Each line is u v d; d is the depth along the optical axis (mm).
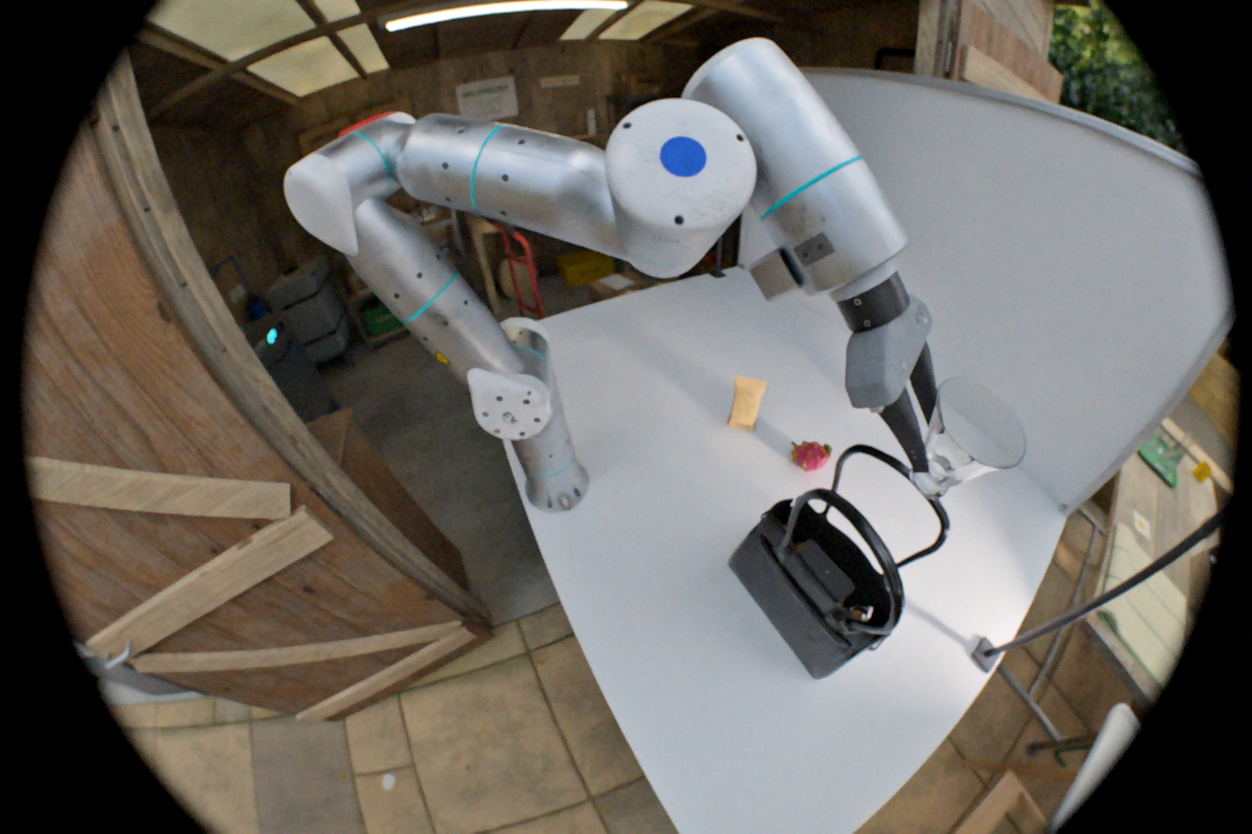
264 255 2063
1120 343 415
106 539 221
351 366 2644
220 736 625
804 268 244
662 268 345
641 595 667
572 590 679
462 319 449
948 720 375
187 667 363
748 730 454
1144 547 427
